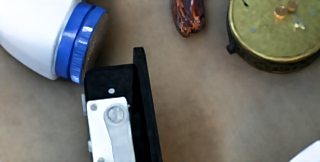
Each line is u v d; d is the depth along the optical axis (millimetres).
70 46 567
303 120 609
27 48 571
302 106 614
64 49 568
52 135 596
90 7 581
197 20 619
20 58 592
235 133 603
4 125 597
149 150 470
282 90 618
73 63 571
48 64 573
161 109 608
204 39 633
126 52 626
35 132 596
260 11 613
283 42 603
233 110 610
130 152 461
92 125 466
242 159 595
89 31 567
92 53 578
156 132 471
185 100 612
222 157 595
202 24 622
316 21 610
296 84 621
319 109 613
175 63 624
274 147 600
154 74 619
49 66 575
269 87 619
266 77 622
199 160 593
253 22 610
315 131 606
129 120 483
